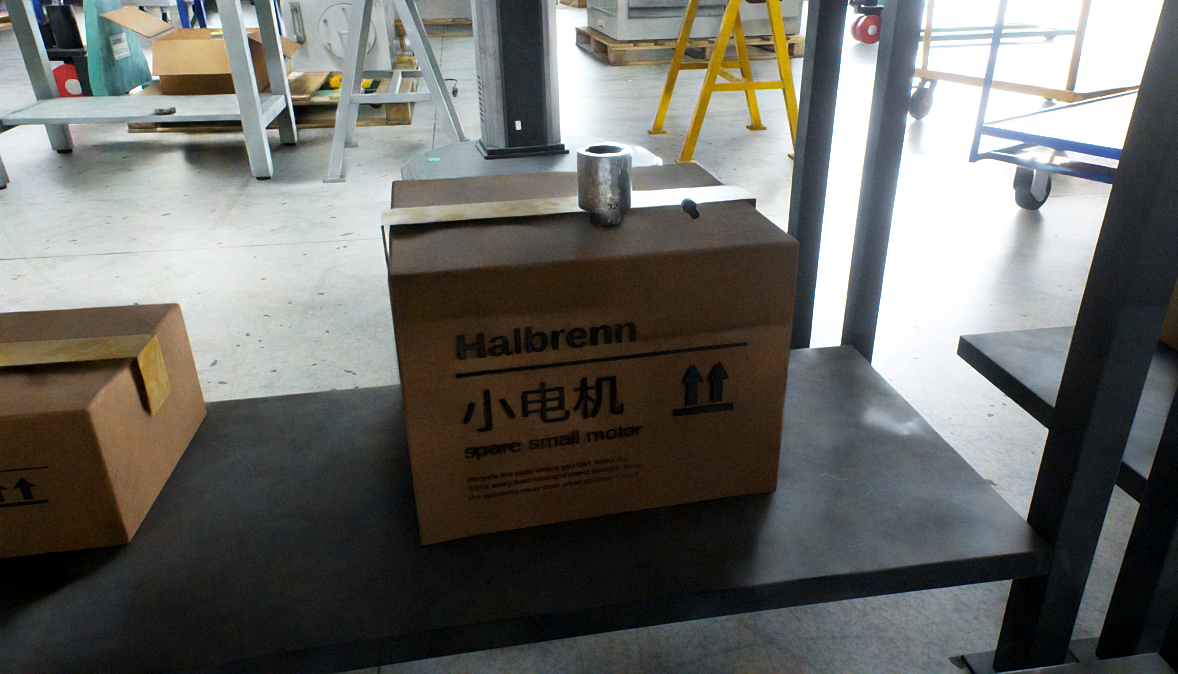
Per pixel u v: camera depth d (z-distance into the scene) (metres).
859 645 0.869
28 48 2.661
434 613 0.658
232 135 3.069
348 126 2.881
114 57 3.432
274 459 0.852
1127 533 1.032
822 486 0.805
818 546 0.727
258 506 0.783
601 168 0.693
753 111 3.114
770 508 0.775
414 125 3.239
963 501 0.785
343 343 1.510
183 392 0.864
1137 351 0.650
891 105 1.181
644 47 4.673
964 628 0.891
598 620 0.669
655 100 3.715
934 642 0.873
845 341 1.360
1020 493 1.102
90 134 3.068
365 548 0.728
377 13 3.646
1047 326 1.564
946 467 0.834
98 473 0.703
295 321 1.597
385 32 3.683
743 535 0.740
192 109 2.591
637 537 0.738
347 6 3.597
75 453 0.693
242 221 2.155
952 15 7.196
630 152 0.704
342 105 2.414
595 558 0.713
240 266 1.863
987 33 5.379
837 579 0.697
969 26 5.767
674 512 0.769
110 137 3.027
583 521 0.758
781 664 0.846
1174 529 0.742
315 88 3.309
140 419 0.764
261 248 1.970
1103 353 0.651
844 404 0.945
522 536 0.740
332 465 0.841
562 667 0.843
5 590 0.691
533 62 1.665
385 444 0.875
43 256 1.922
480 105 1.731
